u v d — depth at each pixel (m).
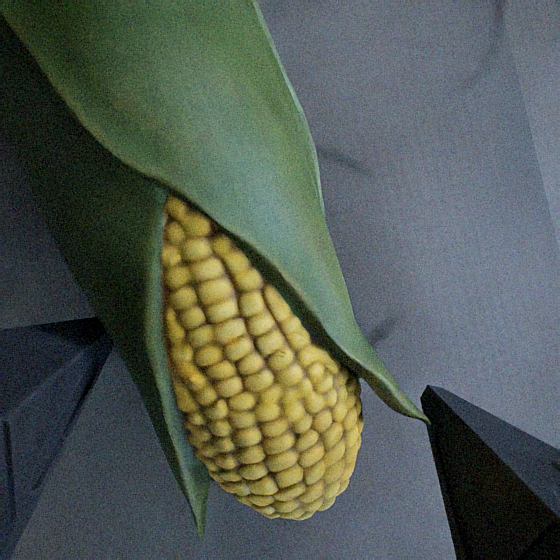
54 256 0.127
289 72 0.140
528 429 0.151
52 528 0.125
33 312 0.126
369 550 0.141
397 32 0.146
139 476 0.130
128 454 0.129
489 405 0.149
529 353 0.152
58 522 0.126
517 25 0.154
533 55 0.154
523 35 0.154
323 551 0.138
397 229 0.145
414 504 0.143
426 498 0.144
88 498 0.127
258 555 0.135
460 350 0.147
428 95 0.147
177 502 0.131
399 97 0.146
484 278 0.149
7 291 0.125
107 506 0.128
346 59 0.143
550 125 0.155
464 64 0.150
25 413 0.063
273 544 0.136
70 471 0.126
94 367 0.097
